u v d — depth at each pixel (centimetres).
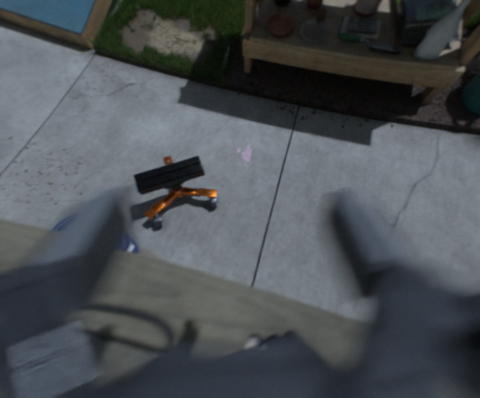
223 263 119.1
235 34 176.9
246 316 31.1
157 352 5.5
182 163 112.9
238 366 5.3
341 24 143.7
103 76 165.5
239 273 117.3
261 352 5.6
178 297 31.9
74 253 7.3
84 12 167.8
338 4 150.9
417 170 140.2
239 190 134.8
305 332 30.6
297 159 143.0
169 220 127.6
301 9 149.7
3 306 6.1
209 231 125.4
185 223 127.0
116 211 9.5
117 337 33.0
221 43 174.0
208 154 143.9
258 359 5.5
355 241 8.7
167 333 29.8
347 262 9.3
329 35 141.7
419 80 139.6
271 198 133.0
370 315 8.2
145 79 165.6
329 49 137.7
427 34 126.5
